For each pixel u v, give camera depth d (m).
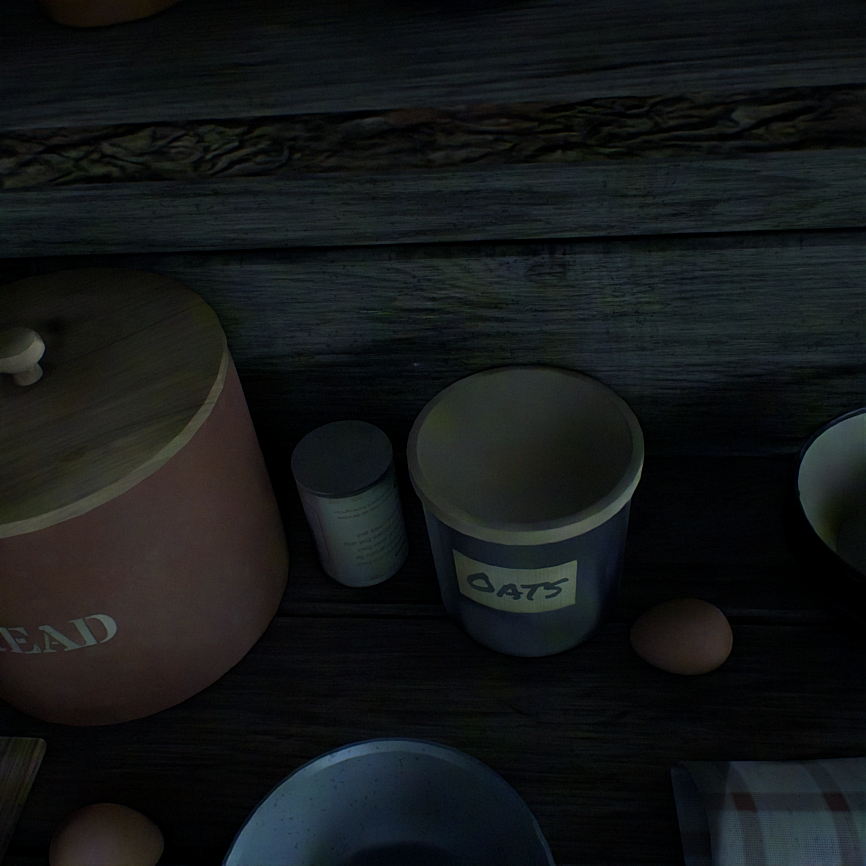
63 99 0.292
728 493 0.635
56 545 0.448
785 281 0.558
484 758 0.520
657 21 0.289
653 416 0.643
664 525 0.622
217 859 0.503
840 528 0.564
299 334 0.620
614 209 0.535
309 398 0.660
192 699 0.565
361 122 0.280
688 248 0.550
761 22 0.281
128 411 0.476
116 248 0.584
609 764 0.511
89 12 0.324
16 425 0.476
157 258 0.594
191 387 0.486
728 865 0.437
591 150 0.272
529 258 0.563
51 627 0.485
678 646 0.517
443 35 0.298
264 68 0.293
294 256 0.582
